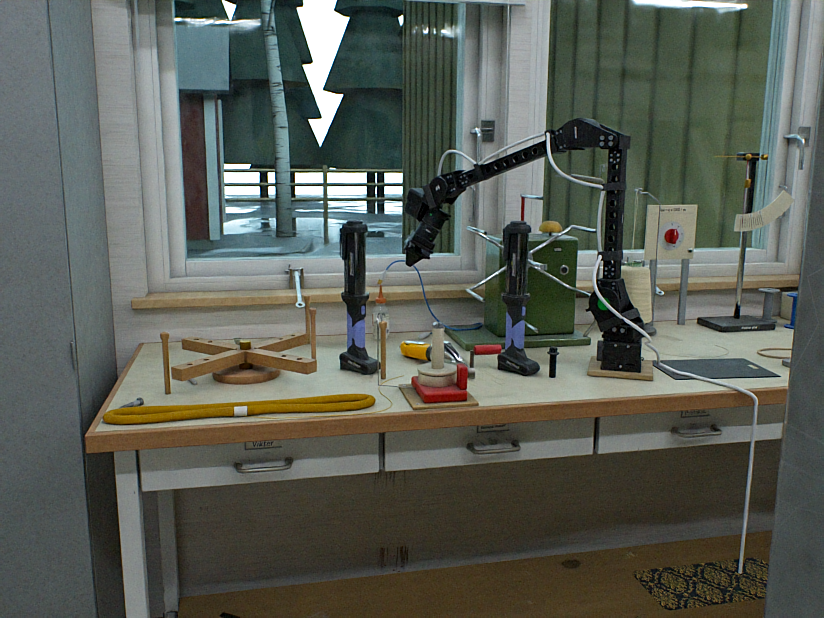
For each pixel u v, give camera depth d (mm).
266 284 2120
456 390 1504
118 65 1869
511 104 2105
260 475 1502
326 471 1531
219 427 1380
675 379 1692
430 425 1470
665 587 2174
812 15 2331
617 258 1710
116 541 1905
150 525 2106
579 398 1556
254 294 2035
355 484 2217
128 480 1446
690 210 2207
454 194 1938
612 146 1653
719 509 2521
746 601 2109
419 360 1842
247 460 1491
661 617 2032
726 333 2158
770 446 2518
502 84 2148
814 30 2342
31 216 1473
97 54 1854
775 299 2414
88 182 1723
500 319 1979
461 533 2325
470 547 2341
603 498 2413
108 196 1921
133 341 2002
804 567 96
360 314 1715
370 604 2082
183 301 1976
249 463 1493
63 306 1517
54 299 1511
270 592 2136
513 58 2082
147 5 1920
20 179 1456
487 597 2120
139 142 1977
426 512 2285
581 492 2391
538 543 2392
